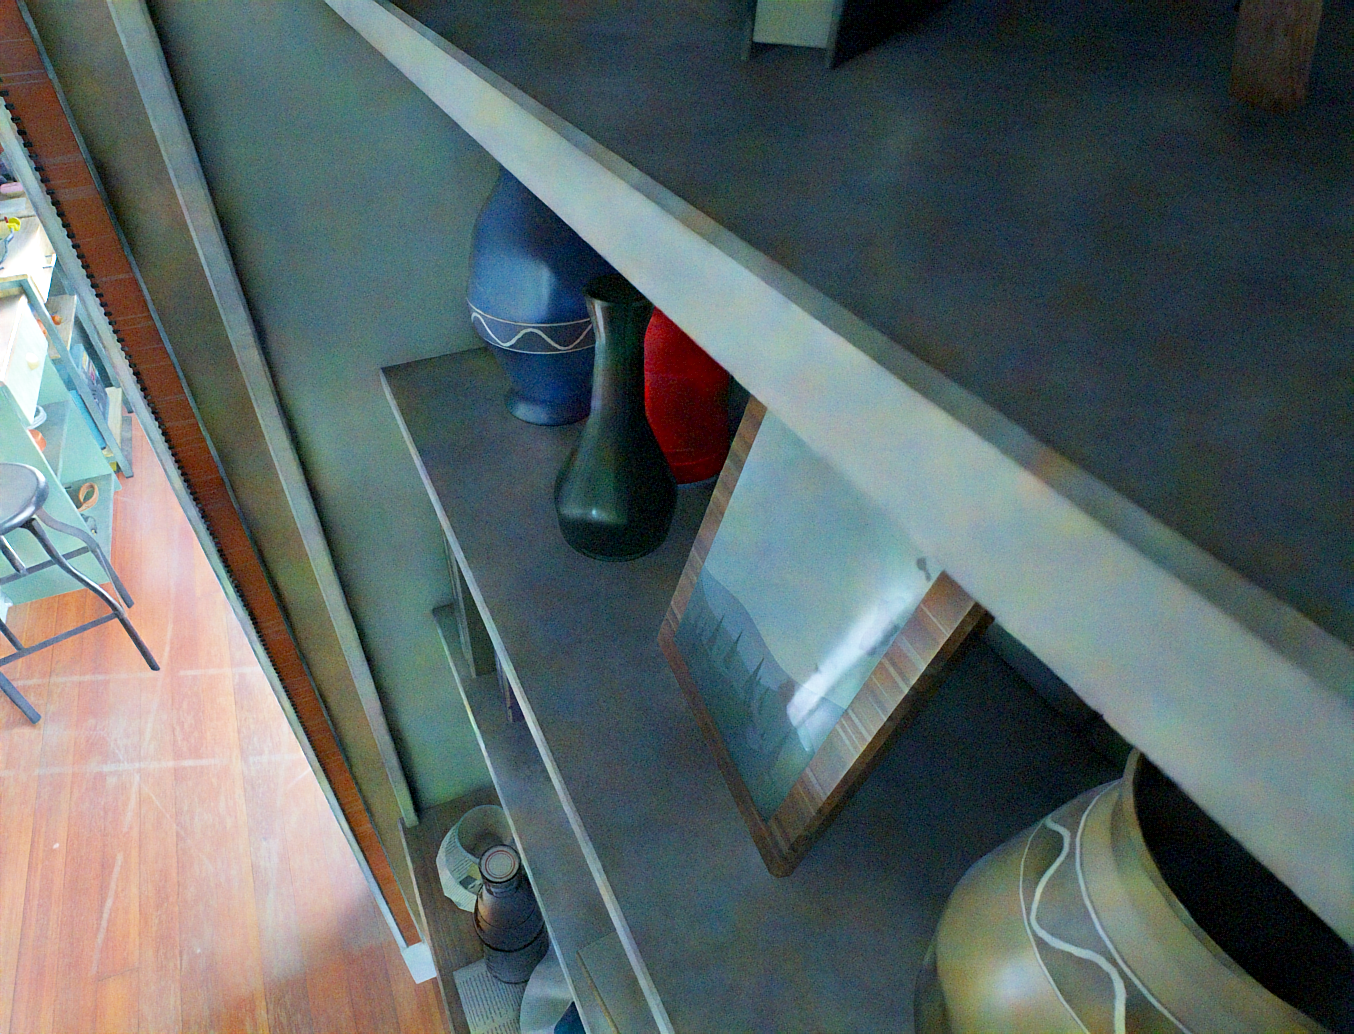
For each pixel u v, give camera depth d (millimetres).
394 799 1259
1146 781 206
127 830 2036
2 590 2645
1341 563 60
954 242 106
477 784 1186
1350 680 53
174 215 601
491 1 259
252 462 766
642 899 334
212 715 2295
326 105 529
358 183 568
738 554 345
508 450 576
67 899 1907
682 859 346
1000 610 80
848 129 144
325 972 1770
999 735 389
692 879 340
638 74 180
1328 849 57
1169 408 75
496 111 185
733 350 115
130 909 1885
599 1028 577
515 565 486
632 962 328
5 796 2117
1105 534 66
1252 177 121
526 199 481
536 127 164
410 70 255
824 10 171
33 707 2270
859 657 272
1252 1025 166
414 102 547
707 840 352
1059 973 204
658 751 387
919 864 342
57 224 563
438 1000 1722
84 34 513
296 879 1929
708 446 526
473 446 581
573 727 398
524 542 502
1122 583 66
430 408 620
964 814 359
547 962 967
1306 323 87
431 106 552
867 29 185
